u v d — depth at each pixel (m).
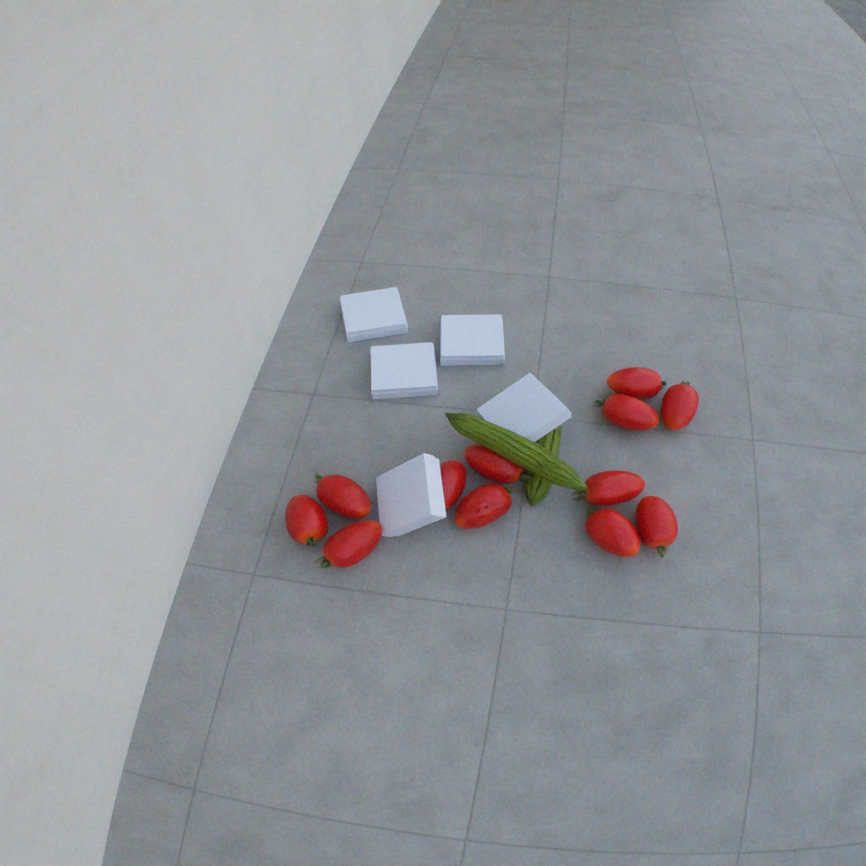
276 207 0.900
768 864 0.562
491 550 0.789
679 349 0.943
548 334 0.965
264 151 0.819
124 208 0.551
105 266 0.543
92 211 0.506
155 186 0.592
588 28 1.586
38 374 0.481
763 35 1.621
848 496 0.803
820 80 1.455
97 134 0.482
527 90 1.367
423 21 1.559
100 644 0.609
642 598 0.748
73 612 0.561
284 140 0.875
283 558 0.792
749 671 0.691
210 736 0.676
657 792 0.625
